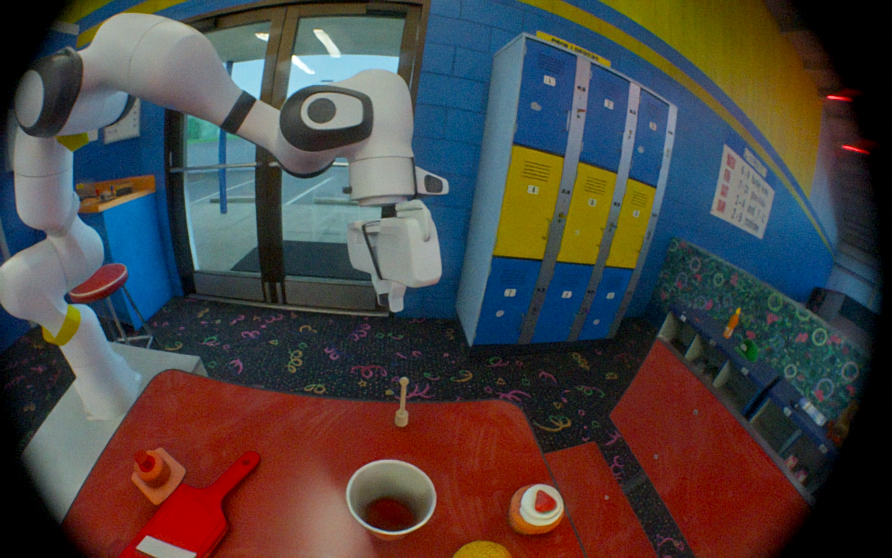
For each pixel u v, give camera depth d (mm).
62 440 176
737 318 1228
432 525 272
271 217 1683
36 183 126
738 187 1968
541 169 1278
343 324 1877
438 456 382
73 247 230
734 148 1763
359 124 288
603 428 1207
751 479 189
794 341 796
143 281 1352
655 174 1342
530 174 1283
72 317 230
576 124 1197
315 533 233
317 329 1778
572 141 1232
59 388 590
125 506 142
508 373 1620
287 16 1150
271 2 1054
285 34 1205
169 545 130
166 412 314
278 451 335
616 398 1414
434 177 372
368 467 257
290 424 387
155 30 140
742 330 1256
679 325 1843
